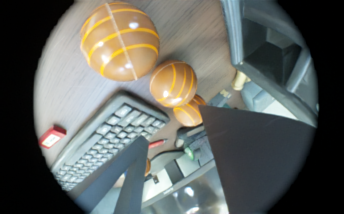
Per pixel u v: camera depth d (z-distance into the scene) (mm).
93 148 195
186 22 141
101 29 67
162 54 158
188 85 136
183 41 158
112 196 555
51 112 136
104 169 62
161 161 453
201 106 74
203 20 149
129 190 69
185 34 152
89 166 229
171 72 132
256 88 300
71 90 133
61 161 189
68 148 180
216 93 300
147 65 91
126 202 64
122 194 70
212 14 148
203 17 146
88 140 178
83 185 53
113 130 187
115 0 96
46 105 127
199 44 173
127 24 70
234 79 282
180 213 360
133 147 84
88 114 168
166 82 132
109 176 61
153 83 140
